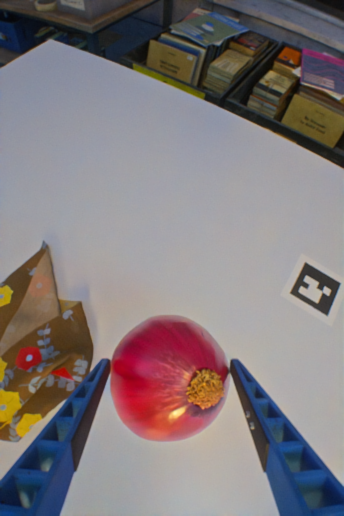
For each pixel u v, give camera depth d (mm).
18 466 88
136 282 413
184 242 447
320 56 1089
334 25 1467
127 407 160
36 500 75
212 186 499
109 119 558
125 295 403
